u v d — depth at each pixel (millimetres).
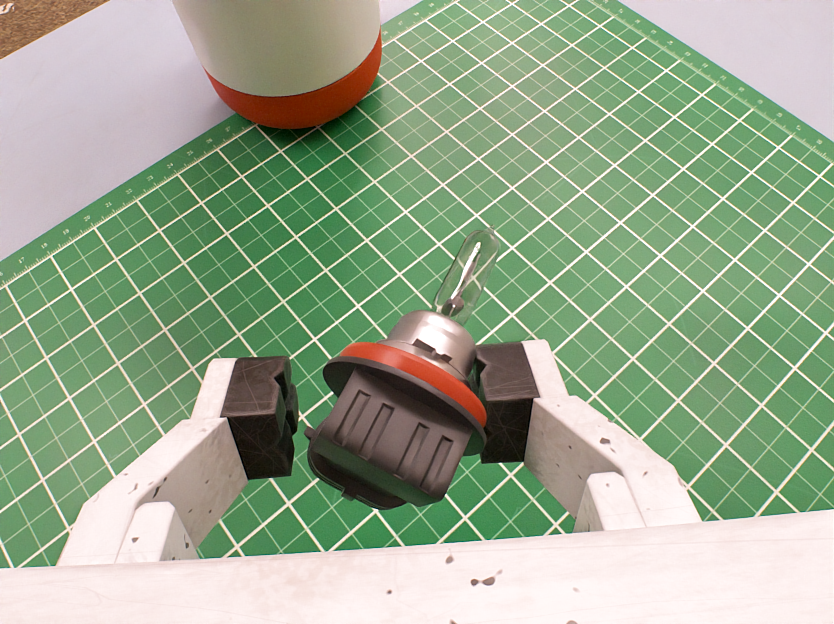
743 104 307
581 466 90
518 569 62
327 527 221
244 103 282
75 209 295
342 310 261
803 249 267
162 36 350
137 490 81
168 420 241
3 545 221
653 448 230
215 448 93
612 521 75
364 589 61
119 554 73
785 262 264
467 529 219
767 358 244
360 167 296
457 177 292
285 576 63
